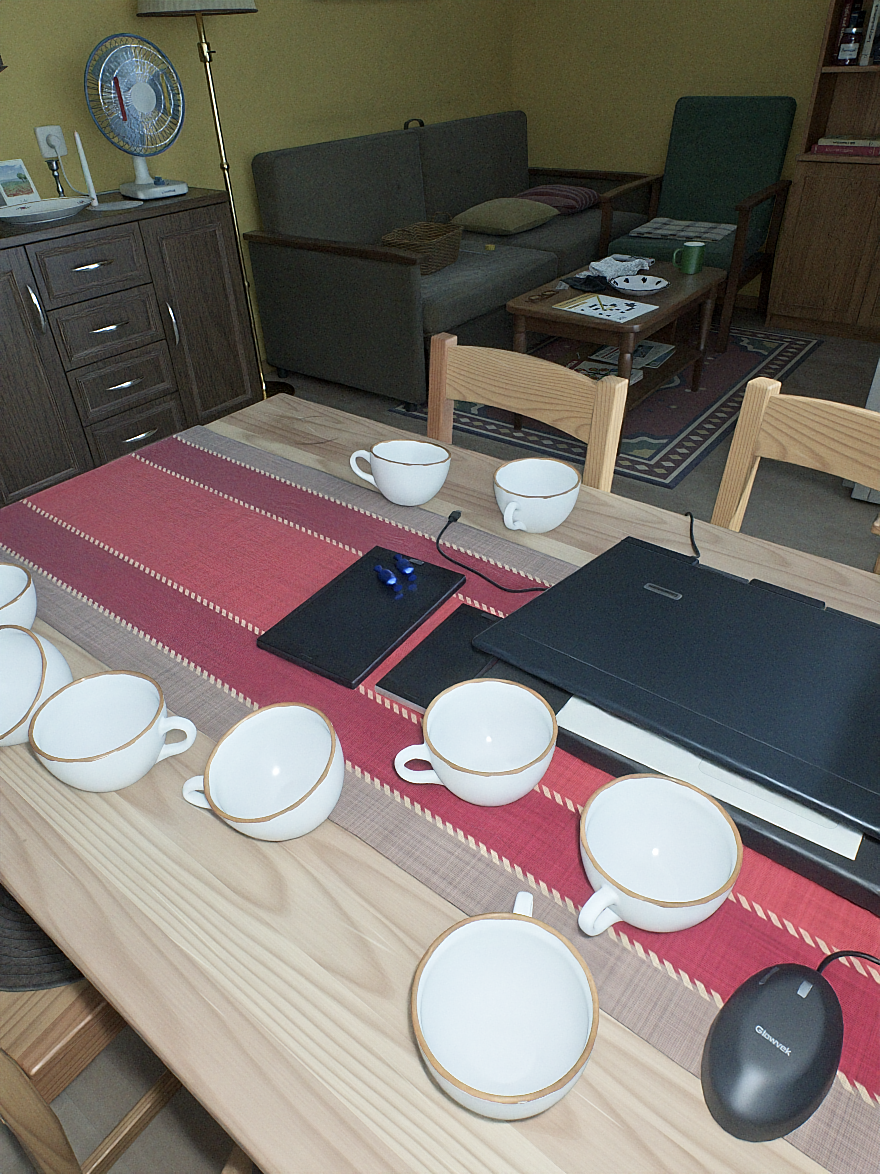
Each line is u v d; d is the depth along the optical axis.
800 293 3.588
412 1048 0.445
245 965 0.488
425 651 0.713
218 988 0.477
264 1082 0.433
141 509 0.972
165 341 2.579
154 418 2.640
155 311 2.515
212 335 2.718
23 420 2.290
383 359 3.008
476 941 0.452
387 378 3.044
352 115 3.435
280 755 0.595
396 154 3.436
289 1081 0.433
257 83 3.015
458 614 0.757
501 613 0.771
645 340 3.117
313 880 0.536
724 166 3.646
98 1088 1.122
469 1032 0.444
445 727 0.604
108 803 0.597
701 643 0.634
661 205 3.862
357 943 0.498
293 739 0.594
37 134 2.449
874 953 0.479
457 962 0.450
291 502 0.972
